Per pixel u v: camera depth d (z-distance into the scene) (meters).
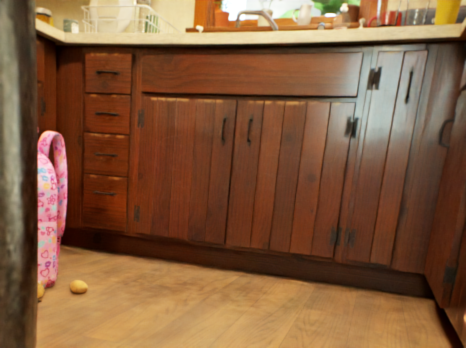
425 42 1.679
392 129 1.733
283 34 1.780
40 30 1.929
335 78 1.767
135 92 2.050
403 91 1.704
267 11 2.337
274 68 1.830
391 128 1.735
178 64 1.949
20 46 0.148
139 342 1.152
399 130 1.726
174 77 1.963
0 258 0.152
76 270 1.852
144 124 2.039
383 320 1.508
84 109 2.142
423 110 1.711
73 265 1.936
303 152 1.844
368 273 1.929
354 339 1.303
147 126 2.036
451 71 1.667
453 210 1.254
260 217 1.939
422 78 1.680
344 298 1.748
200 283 1.800
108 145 2.110
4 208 0.150
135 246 2.255
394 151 1.742
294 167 1.863
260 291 1.750
